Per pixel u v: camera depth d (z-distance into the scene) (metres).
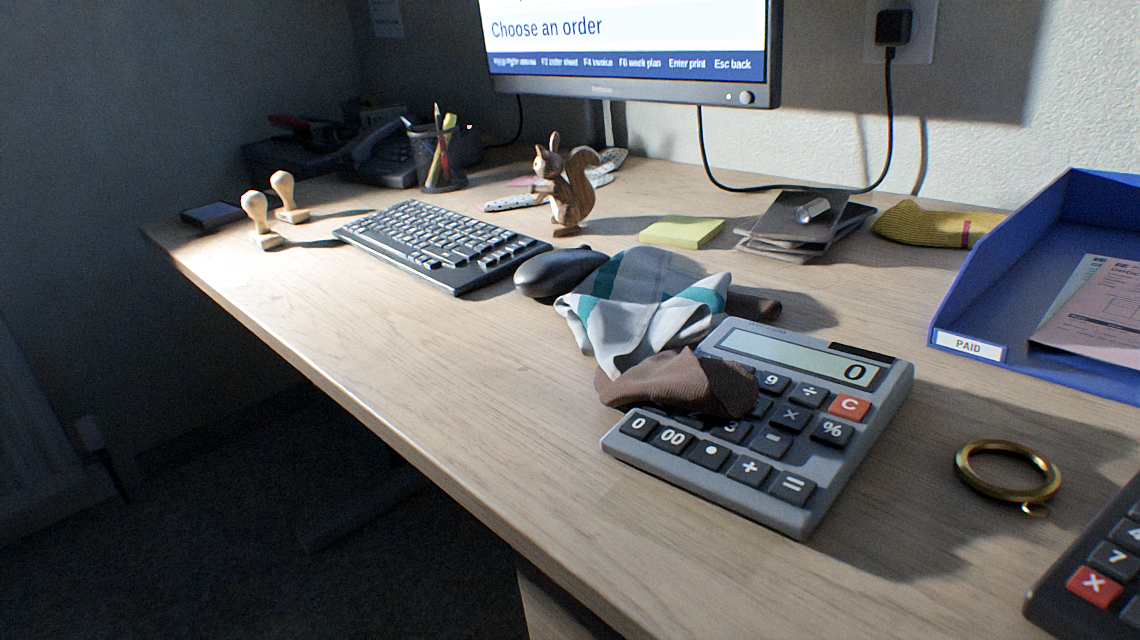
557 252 0.684
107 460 1.555
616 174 1.073
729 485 0.391
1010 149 0.749
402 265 0.776
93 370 1.561
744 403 0.439
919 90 0.797
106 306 1.544
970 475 0.384
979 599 0.320
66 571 1.438
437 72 1.536
